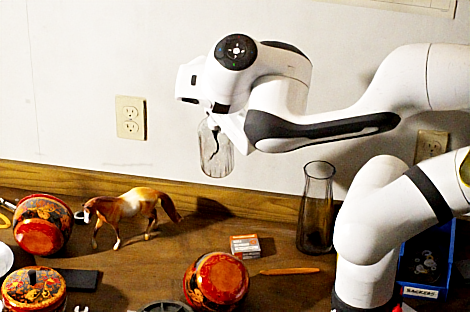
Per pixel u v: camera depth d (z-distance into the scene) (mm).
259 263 2321
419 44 1730
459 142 2260
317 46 2192
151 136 2394
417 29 2129
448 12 2094
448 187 1799
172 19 2216
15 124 2443
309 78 1826
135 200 2300
